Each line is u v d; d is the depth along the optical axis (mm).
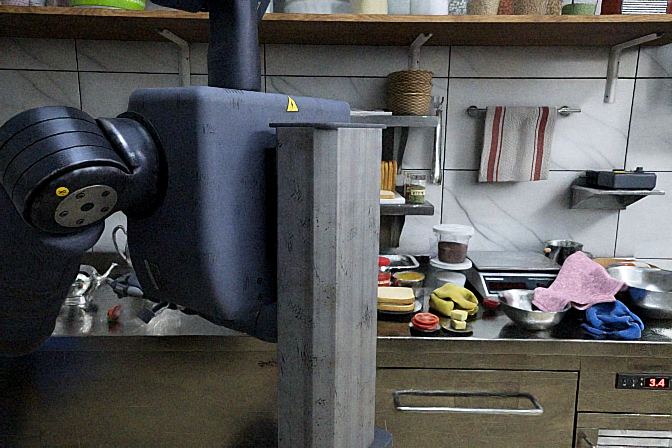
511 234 1739
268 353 1227
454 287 1364
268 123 600
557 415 1260
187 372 1239
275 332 972
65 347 1190
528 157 1624
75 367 1235
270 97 603
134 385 1244
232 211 568
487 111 1606
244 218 585
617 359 1234
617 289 1316
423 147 1687
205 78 1645
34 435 1303
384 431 712
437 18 1277
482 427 1265
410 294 1363
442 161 1695
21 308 626
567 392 1249
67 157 478
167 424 1263
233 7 635
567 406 1256
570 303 1287
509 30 1378
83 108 1661
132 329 1221
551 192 1715
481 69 1643
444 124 1674
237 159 566
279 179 572
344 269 580
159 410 1256
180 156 544
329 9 1392
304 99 656
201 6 676
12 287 595
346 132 552
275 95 614
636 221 1734
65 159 476
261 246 614
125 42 1625
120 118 565
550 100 1661
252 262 604
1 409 1290
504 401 1253
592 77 1650
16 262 564
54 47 1627
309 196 550
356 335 618
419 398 1251
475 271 1520
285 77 1645
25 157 477
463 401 1253
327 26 1342
